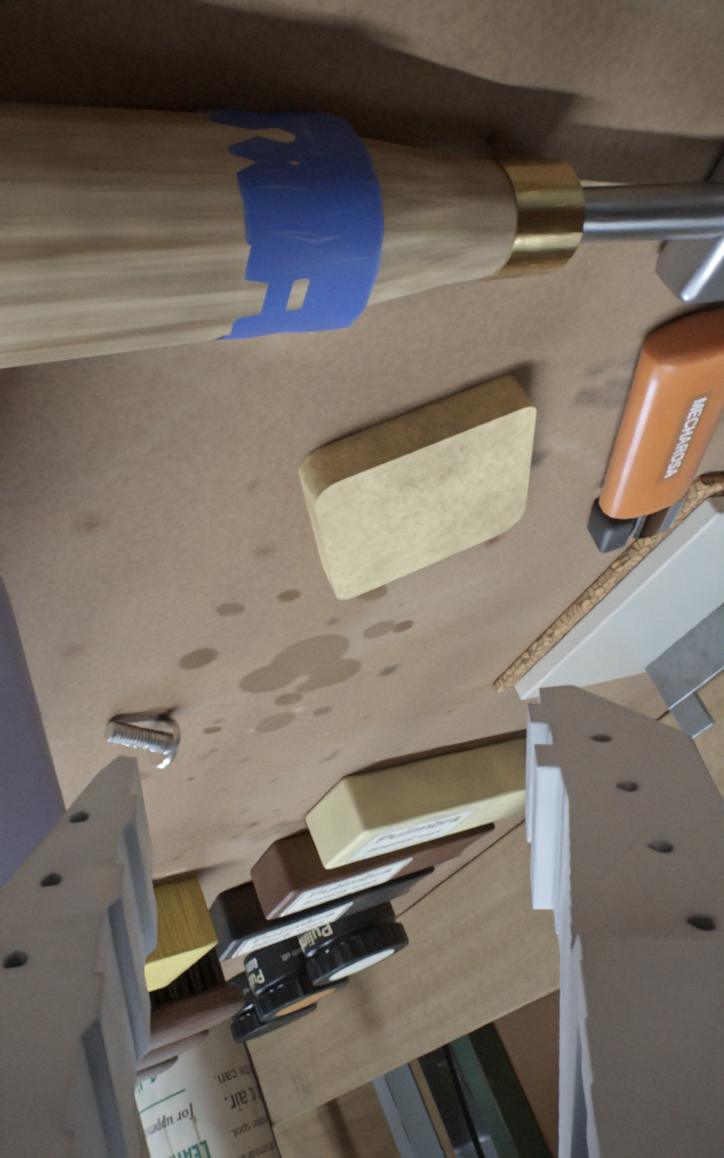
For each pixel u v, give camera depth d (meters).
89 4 0.101
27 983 0.071
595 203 0.140
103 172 0.096
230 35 0.109
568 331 0.184
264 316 0.113
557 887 0.097
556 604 0.308
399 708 0.334
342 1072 0.867
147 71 0.109
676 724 0.507
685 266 0.166
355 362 0.167
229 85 0.114
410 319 0.163
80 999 0.069
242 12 0.108
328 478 0.181
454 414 0.185
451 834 0.453
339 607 0.247
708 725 0.353
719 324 0.193
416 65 0.122
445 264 0.126
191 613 0.219
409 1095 0.913
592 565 0.292
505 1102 0.773
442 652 0.304
